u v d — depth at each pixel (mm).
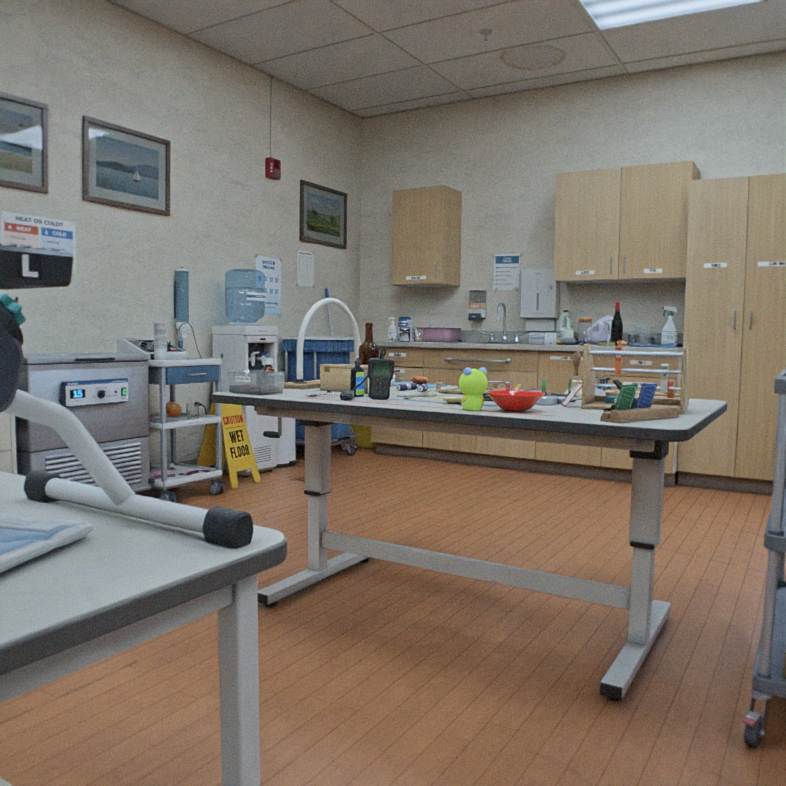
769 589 1596
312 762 1551
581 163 5192
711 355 4380
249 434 4616
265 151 5136
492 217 5589
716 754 1583
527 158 5405
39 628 500
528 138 5389
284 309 5429
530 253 5447
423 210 5535
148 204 4263
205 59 4583
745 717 1591
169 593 600
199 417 4206
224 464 4715
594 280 4935
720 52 4516
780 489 1572
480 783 1483
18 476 1022
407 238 5627
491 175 5568
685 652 2120
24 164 3569
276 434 2742
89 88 3869
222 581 655
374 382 2188
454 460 5325
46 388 3192
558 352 4773
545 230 5372
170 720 1708
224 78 4740
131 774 1486
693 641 2199
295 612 2409
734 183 4238
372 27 4288
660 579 2776
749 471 4308
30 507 844
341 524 3544
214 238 4762
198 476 3998
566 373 4754
